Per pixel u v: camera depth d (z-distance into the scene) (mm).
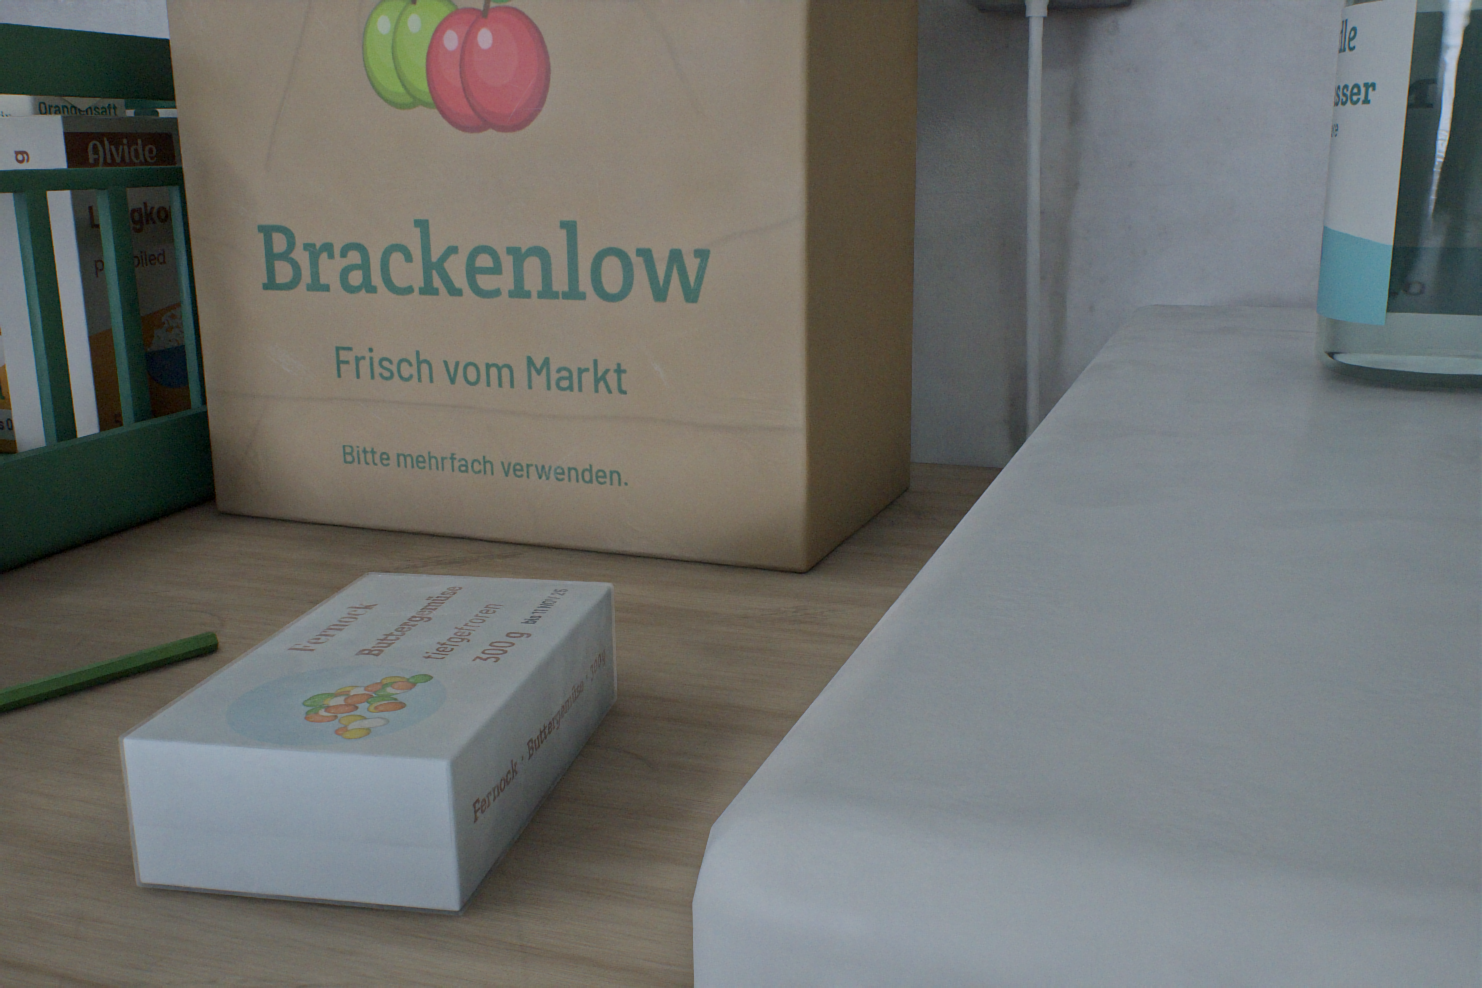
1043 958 157
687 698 481
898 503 740
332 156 657
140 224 744
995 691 208
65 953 332
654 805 403
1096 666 217
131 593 604
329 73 646
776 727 456
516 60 611
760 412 607
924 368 855
